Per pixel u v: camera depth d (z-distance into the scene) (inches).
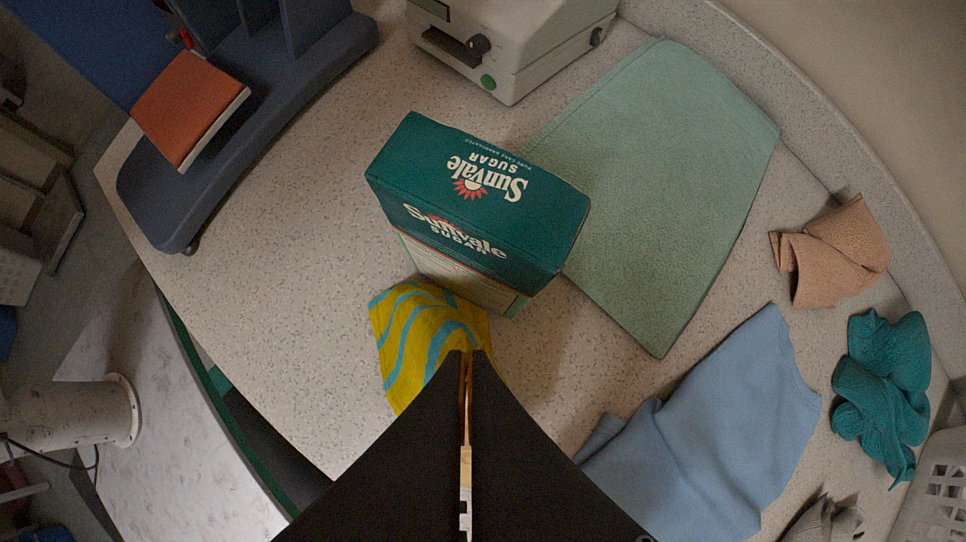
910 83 7.83
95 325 15.39
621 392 12.40
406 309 8.87
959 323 11.58
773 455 11.80
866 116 10.81
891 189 11.58
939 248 11.26
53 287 40.68
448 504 2.48
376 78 13.94
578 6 10.49
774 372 12.78
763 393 12.47
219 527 14.32
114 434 12.87
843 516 10.99
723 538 11.05
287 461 30.95
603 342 12.67
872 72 9.05
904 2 5.75
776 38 11.62
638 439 11.72
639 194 12.91
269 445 31.04
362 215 12.79
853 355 13.30
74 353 14.73
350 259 12.47
